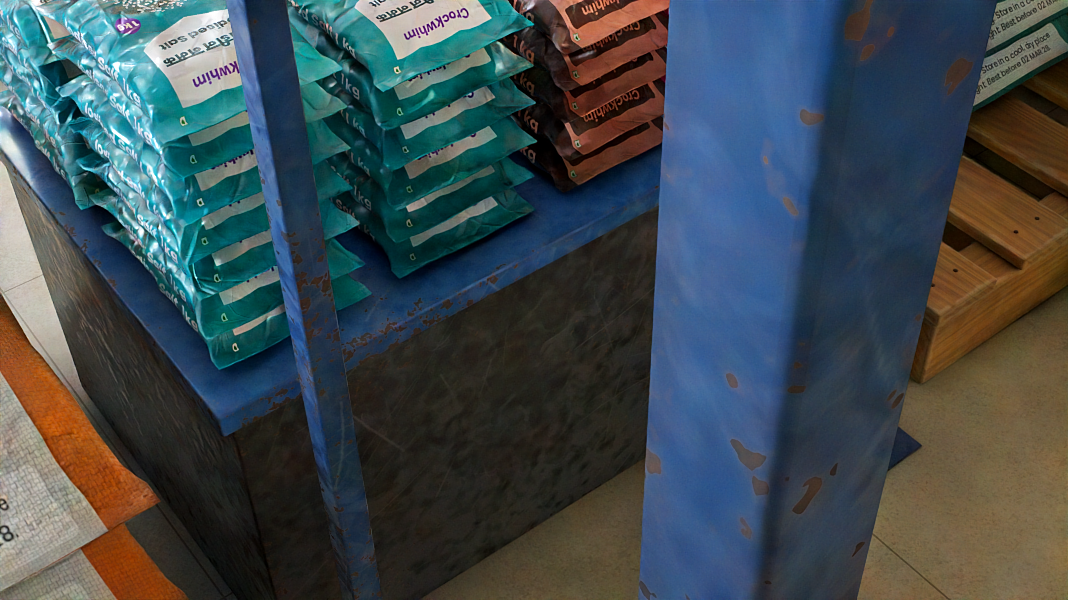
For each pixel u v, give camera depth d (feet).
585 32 4.040
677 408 0.712
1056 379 5.679
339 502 3.526
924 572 5.032
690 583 0.787
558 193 4.409
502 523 5.042
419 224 4.043
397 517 4.619
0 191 6.643
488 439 4.696
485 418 4.618
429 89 3.828
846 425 0.682
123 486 3.484
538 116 4.314
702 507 0.737
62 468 3.428
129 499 3.472
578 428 5.006
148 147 3.604
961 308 5.449
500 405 4.630
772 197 0.572
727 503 0.713
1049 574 5.015
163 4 3.586
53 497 3.410
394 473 4.476
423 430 4.445
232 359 3.850
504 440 4.758
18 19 4.055
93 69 3.663
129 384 4.856
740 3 0.535
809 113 0.530
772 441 0.658
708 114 0.582
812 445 0.670
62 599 3.663
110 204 4.090
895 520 5.197
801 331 0.608
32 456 3.402
